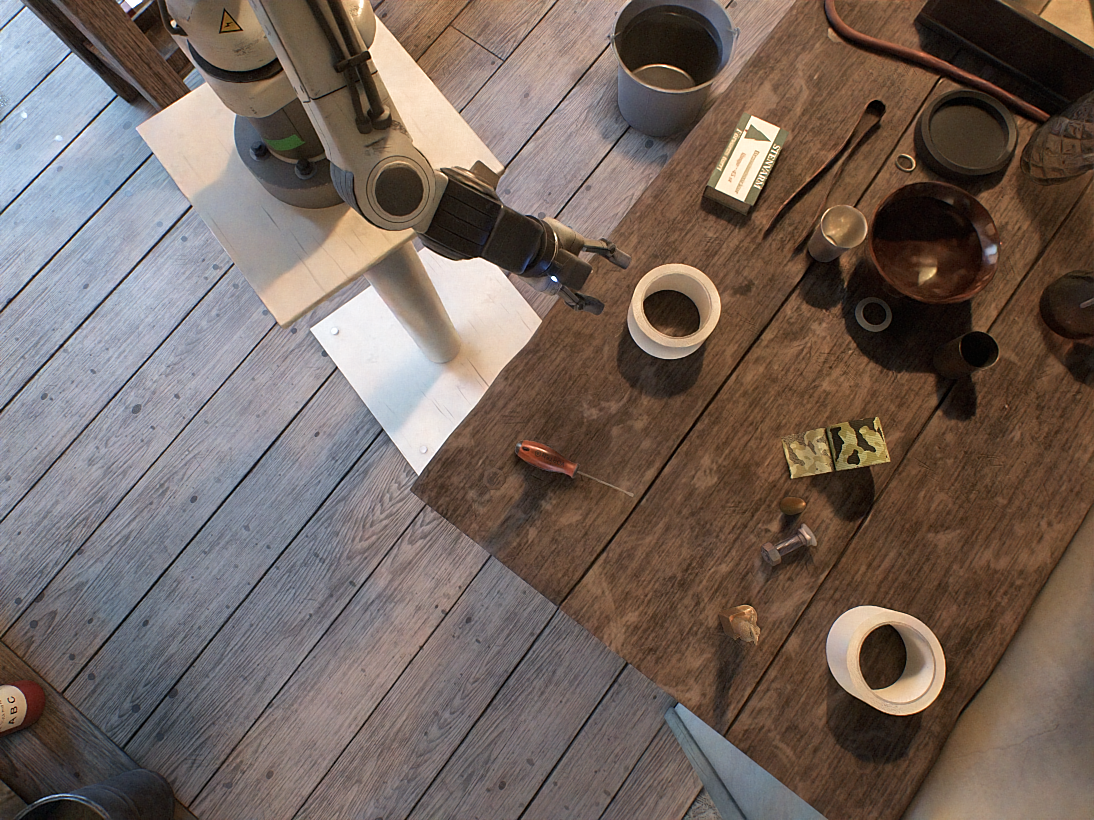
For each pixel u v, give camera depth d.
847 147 0.781
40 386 1.603
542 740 1.445
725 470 0.708
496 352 1.601
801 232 0.761
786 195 0.770
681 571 0.688
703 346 0.735
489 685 1.467
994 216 0.764
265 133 0.675
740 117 0.790
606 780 1.429
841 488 0.704
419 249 1.668
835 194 0.770
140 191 1.702
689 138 0.787
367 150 0.333
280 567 1.518
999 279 0.749
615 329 0.739
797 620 0.685
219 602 1.504
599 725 1.451
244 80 0.581
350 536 1.531
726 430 0.716
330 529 1.535
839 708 0.661
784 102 0.793
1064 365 0.730
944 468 0.708
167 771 1.436
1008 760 0.590
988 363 0.689
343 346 1.606
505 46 1.781
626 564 0.689
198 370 1.609
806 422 0.718
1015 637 0.682
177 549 1.527
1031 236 0.759
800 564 0.689
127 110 1.748
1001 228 0.761
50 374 1.609
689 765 1.434
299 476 1.559
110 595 1.507
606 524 0.697
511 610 1.498
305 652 1.482
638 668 0.670
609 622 0.678
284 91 0.603
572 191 1.699
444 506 0.702
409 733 1.448
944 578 0.686
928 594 0.683
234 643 1.487
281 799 1.423
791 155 0.780
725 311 0.742
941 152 0.767
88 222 1.686
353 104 0.318
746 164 0.751
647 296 0.744
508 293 1.631
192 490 1.553
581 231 1.677
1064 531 0.694
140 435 1.579
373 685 1.468
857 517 0.698
